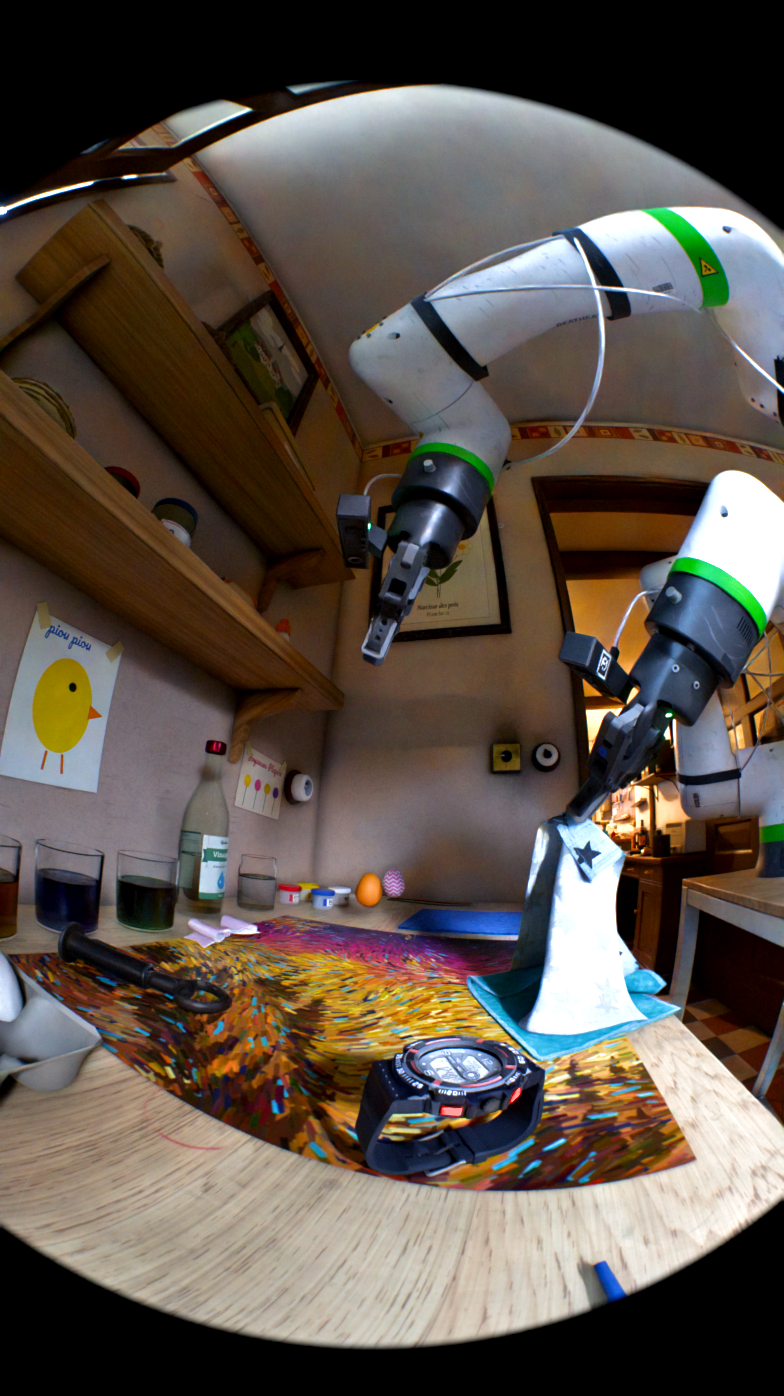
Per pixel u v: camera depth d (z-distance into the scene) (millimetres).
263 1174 70
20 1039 85
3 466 194
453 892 888
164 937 357
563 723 928
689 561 233
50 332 221
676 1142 52
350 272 726
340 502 330
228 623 495
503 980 302
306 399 955
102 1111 76
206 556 654
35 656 349
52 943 234
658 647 261
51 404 194
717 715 540
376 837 992
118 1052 126
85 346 286
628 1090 107
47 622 362
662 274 103
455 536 371
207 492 638
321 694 737
